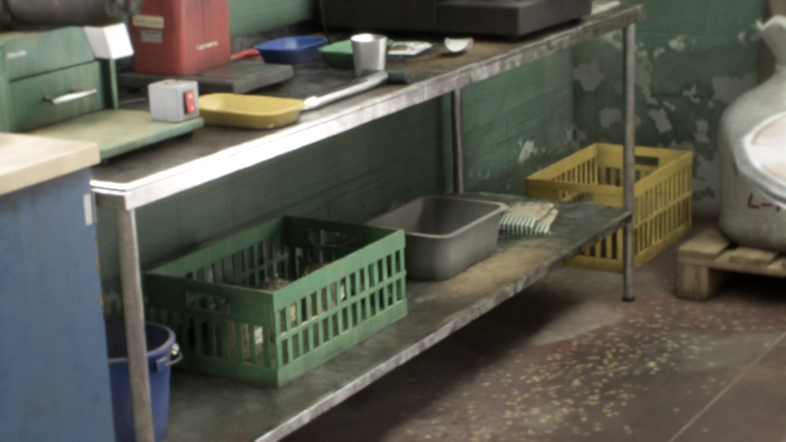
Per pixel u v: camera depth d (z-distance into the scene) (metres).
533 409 3.744
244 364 3.253
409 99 3.280
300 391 3.202
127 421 2.914
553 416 3.699
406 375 3.989
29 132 2.816
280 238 3.741
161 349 2.910
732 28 5.042
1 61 2.728
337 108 3.089
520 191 5.133
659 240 4.891
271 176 3.958
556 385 3.884
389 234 3.591
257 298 3.192
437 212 4.156
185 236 3.694
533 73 5.123
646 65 5.224
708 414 3.675
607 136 5.361
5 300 2.385
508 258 4.016
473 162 4.843
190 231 3.708
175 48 3.249
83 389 2.554
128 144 2.721
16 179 2.350
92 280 2.545
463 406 3.779
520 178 5.123
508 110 5.002
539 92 5.174
